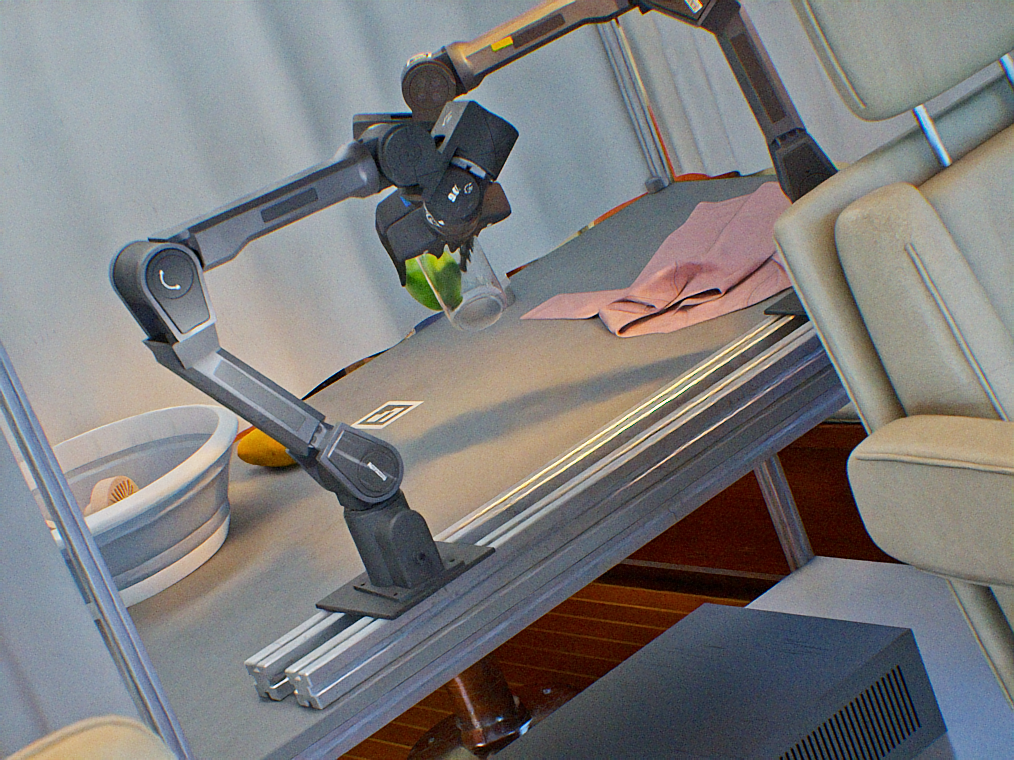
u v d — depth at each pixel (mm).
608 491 2688
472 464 2998
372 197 3604
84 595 2969
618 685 3474
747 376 2787
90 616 2329
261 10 3454
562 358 3246
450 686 4364
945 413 2216
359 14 3556
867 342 2278
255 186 3490
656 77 3811
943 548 2158
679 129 3829
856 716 3249
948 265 2192
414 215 2651
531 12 2819
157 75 3380
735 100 3686
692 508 2743
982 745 3276
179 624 2874
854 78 2254
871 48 2243
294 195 2475
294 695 2553
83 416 3349
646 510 2694
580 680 4508
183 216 3421
